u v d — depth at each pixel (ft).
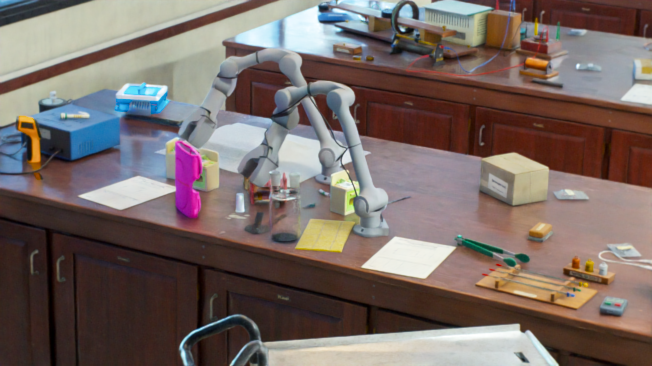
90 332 18.125
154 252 17.403
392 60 24.221
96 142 19.392
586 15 30.494
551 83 23.017
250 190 17.896
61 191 18.123
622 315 15.077
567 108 22.673
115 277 17.715
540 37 24.760
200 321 17.375
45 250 18.137
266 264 16.693
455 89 23.476
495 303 15.379
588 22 30.499
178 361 17.594
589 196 18.358
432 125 23.773
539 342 15.326
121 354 17.981
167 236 17.252
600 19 30.363
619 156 22.427
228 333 17.160
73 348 18.328
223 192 18.212
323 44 25.100
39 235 18.116
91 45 26.299
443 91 23.584
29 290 18.454
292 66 18.296
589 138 22.579
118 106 20.996
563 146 22.808
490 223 17.420
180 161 17.341
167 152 18.558
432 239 16.908
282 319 16.722
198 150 19.559
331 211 17.678
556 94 22.635
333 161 18.458
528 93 22.842
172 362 17.644
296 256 16.403
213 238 16.869
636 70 23.415
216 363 17.332
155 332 17.642
